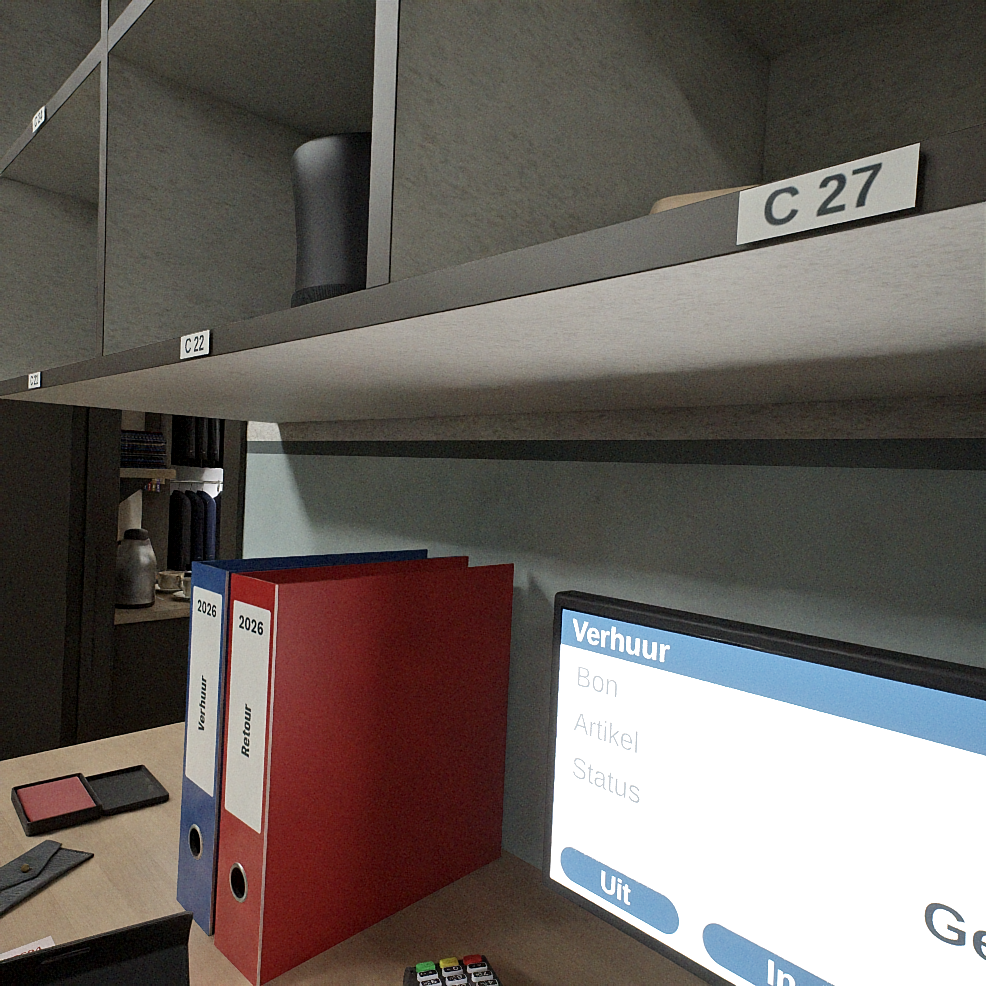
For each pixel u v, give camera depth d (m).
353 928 0.644
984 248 0.201
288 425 1.164
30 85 0.919
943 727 0.348
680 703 0.447
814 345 0.342
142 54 0.612
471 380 0.523
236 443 1.266
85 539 2.040
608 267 0.243
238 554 1.265
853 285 0.240
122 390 0.733
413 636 0.677
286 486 1.164
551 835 0.519
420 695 0.688
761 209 0.204
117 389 0.725
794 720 0.397
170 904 0.681
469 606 0.730
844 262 0.217
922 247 0.201
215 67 0.625
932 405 0.516
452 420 0.880
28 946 0.618
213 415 1.056
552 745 0.520
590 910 0.495
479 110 0.365
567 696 0.510
